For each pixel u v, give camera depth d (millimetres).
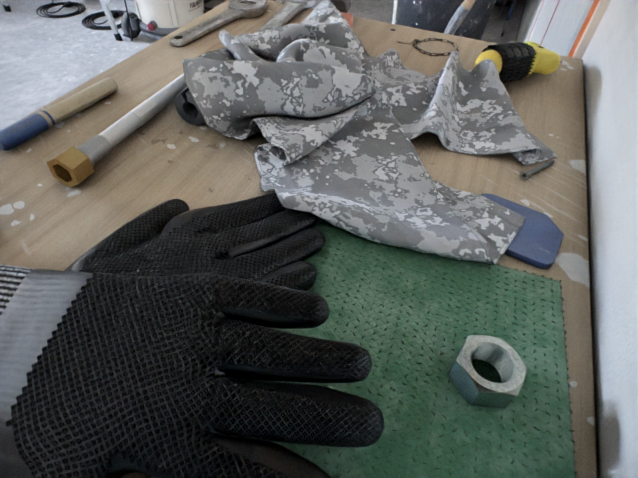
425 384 254
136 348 207
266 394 203
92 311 215
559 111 488
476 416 242
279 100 408
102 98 464
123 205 355
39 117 411
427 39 617
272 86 402
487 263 322
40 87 2059
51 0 2842
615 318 272
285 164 391
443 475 220
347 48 519
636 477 203
